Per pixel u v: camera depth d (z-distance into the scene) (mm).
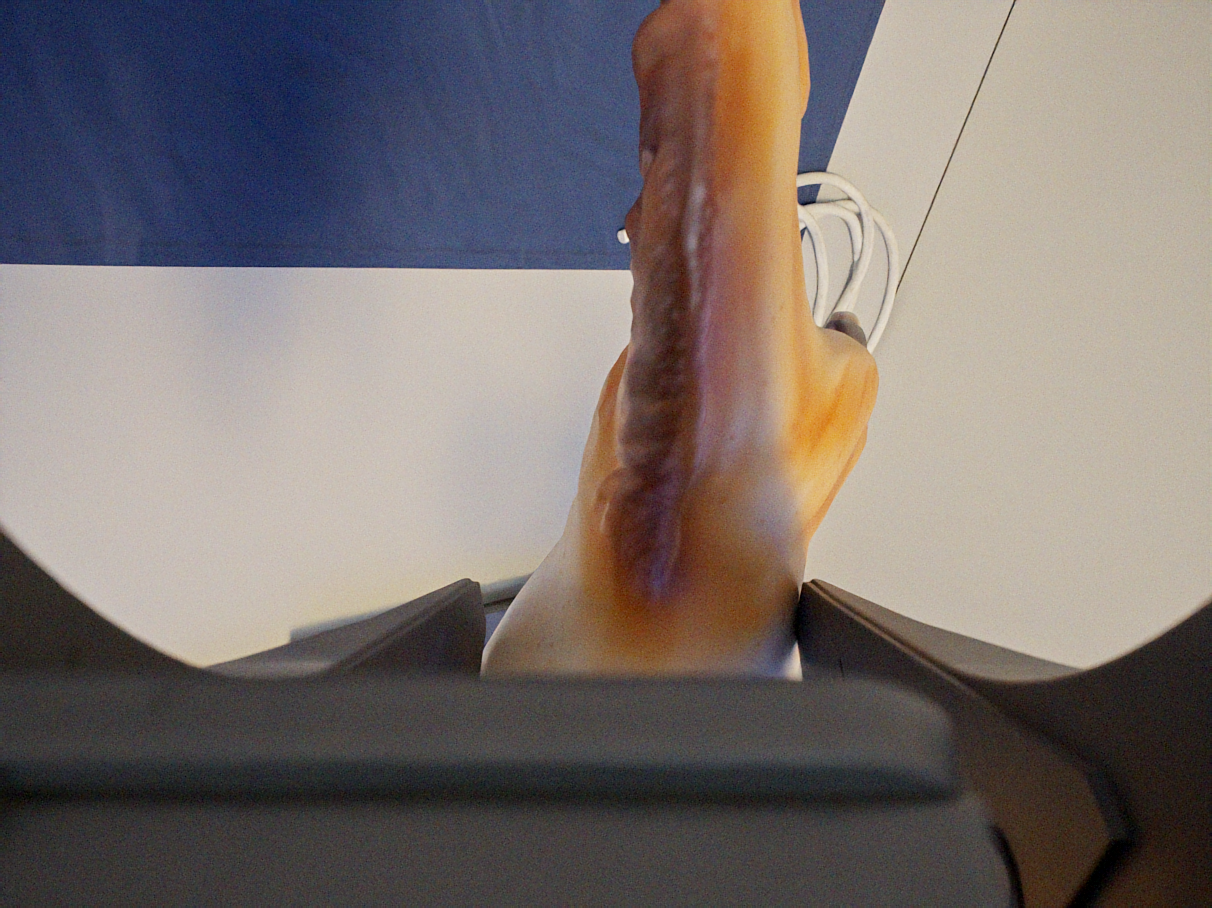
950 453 691
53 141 339
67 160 345
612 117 477
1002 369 654
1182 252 562
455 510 552
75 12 324
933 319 689
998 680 77
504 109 439
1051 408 631
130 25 335
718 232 110
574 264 510
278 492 473
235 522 467
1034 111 618
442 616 124
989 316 657
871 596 757
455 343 491
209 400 426
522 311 507
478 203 456
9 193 339
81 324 377
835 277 656
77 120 340
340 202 414
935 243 681
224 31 353
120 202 362
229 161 378
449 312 479
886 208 651
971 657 92
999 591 674
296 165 395
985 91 641
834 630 126
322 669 86
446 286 470
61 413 390
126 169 358
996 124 638
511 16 418
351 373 463
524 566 615
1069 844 64
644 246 111
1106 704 60
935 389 694
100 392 395
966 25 604
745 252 113
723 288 113
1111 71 580
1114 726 59
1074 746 64
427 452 517
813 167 584
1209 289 553
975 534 683
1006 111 632
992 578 677
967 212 660
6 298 356
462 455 534
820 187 598
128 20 334
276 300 421
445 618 125
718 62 105
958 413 682
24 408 380
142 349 396
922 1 569
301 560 503
